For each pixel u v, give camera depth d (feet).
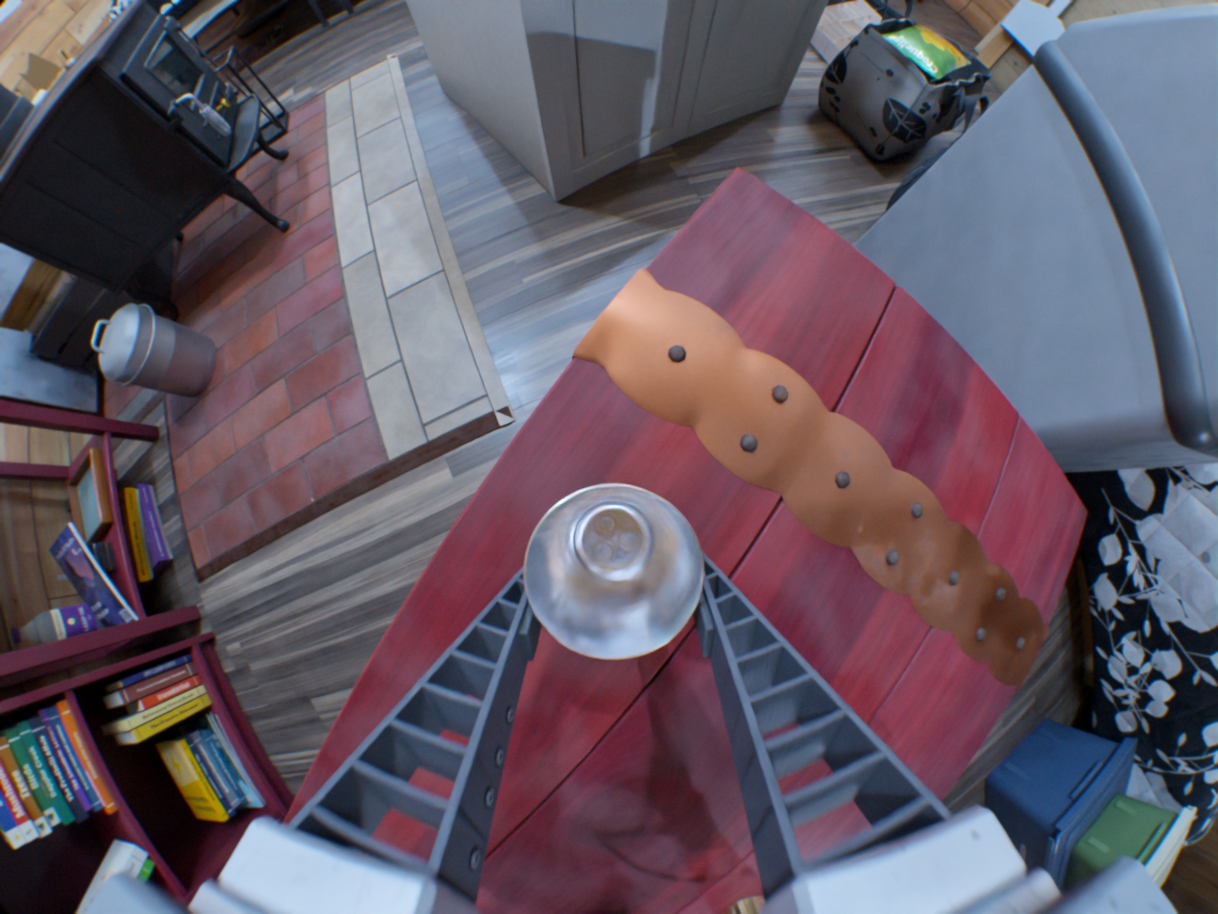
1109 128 0.329
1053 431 0.680
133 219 1.209
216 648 2.014
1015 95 0.556
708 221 0.602
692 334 0.578
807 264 0.603
